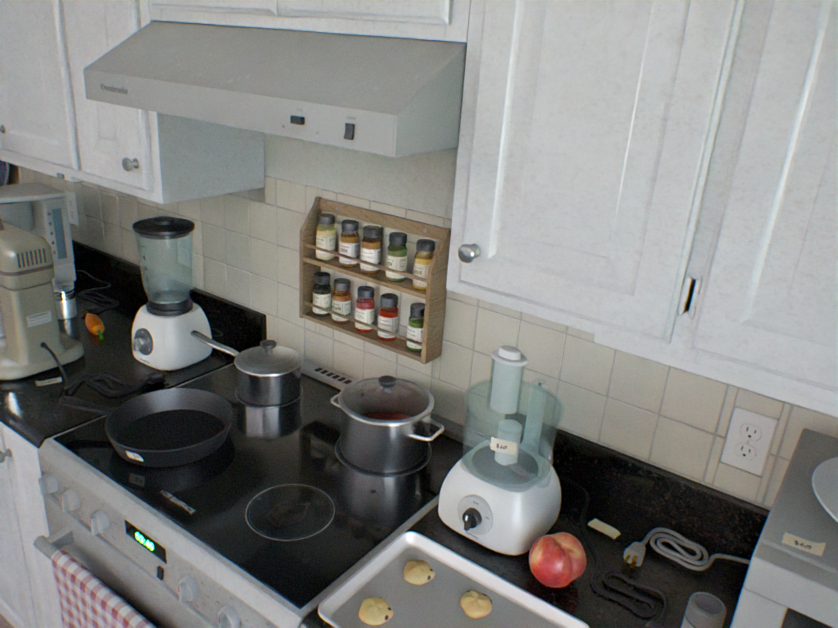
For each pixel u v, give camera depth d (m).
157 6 1.359
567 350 1.380
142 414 1.550
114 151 1.577
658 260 0.900
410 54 1.026
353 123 0.966
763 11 0.775
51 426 1.503
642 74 0.853
